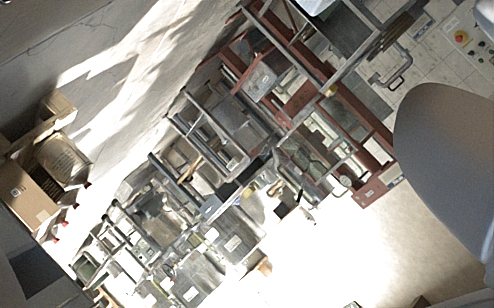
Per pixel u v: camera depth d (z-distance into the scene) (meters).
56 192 3.493
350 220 6.706
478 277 6.120
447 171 0.127
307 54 5.062
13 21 0.296
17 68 2.811
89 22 3.011
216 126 5.597
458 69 5.140
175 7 3.782
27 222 3.056
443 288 6.451
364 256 6.866
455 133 0.126
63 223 3.750
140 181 6.974
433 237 6.187
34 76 3.017
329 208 6.790
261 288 7.858
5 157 3.158
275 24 5.068
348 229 6.792
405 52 4.937
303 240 7.294
